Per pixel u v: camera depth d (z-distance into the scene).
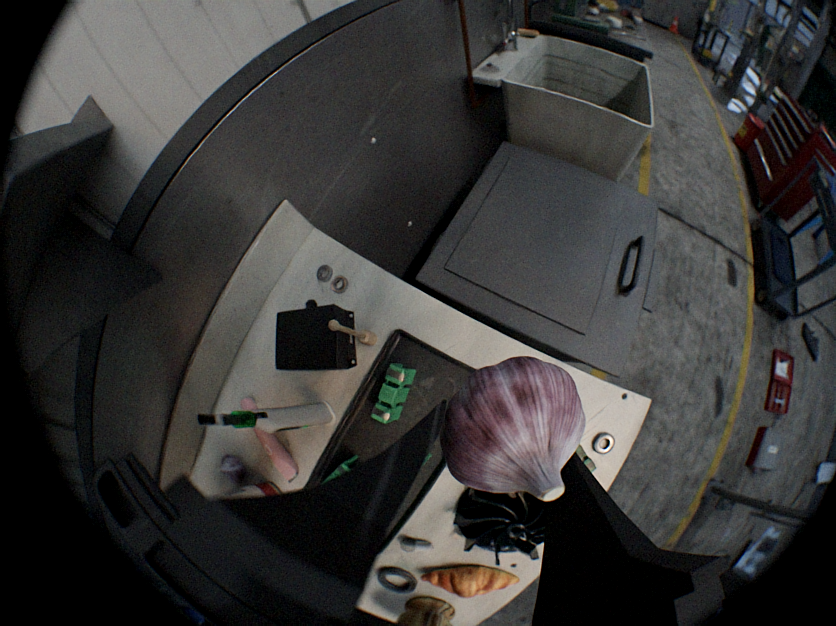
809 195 0.576
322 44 0.308
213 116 0.218
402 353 0.332
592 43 0.865
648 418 0.833
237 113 0.250
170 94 0.147
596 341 0.495
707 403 0.754
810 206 0.693
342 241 0.577
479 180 0.739
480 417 0.067
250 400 0.303
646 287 0.524
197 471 0.232
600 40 0.806
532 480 0.051
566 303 0.538
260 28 0.206
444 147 0.814
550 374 0.074
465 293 0.594
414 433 0.059
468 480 0.065
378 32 0.384
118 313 0.142
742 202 1.209
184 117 0.181
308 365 0.307
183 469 0.209
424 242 0.975
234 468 0.230
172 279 0.232
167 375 0.226
